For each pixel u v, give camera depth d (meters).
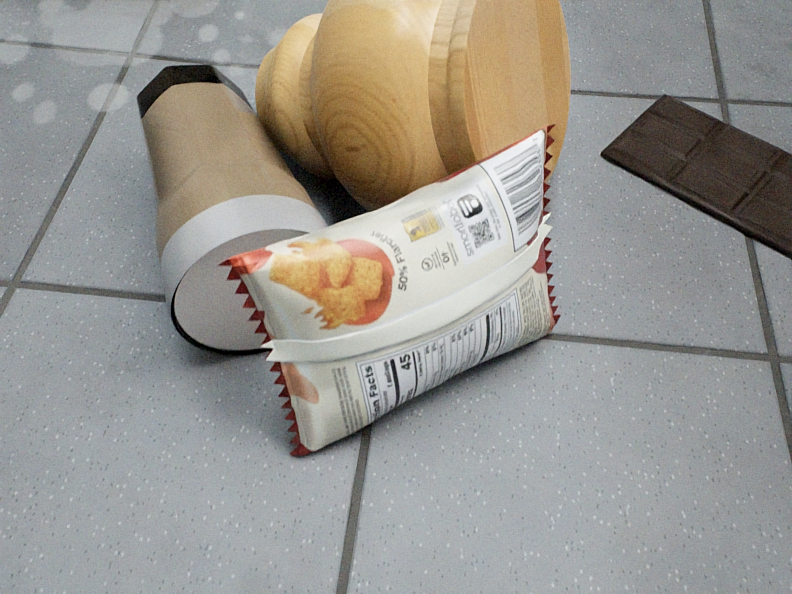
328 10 0.352
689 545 0.330
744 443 0.357
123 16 0.548
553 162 0.404
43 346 0.387
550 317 0.374
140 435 0.358
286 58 0.398
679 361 0.383
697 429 0.361
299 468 0.349
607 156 0.465
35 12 0.549
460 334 0.327
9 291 0.409
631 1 0.563
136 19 0.547
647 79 0.512
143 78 0.510
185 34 0.538
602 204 0.446
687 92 0.504
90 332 0.392
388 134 0.340
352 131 0.346
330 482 0.345
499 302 0.332
